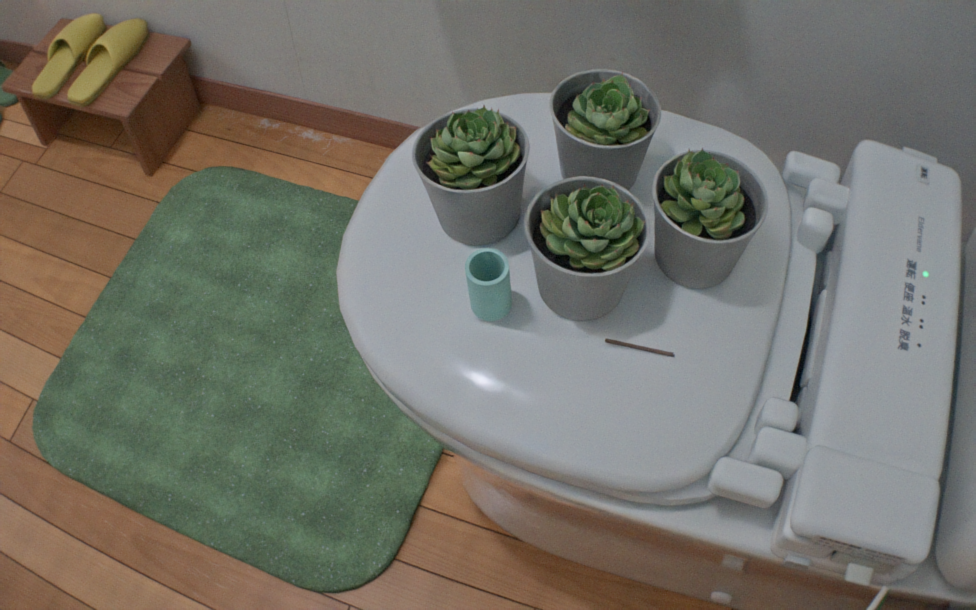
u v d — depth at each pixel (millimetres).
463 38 1153
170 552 1045
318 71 1313
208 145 1417
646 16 1010
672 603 992
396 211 770
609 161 708
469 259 665
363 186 1353
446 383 680
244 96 1415
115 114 1250
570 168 740
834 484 580
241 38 1310
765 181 777
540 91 1183
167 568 1033
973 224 1043
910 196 718
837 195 745
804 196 778
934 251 685
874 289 667
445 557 1039
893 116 970
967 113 911
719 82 1048
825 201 746
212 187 1351
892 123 979
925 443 591
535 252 637
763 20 944
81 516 1071
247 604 1009
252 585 1022
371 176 1363
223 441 1119
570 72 1133
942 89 903
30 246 1322
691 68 1048
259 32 1284
